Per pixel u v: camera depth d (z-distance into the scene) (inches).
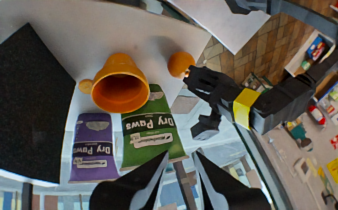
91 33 11.17
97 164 15.02
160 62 16.51
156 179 3.09
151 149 13.07
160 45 14.68
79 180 14.05
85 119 18.33
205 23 19.75
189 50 16.28
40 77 8.80
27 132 6.33
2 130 4.44
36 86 8.18
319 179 44.70
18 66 6.49
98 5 9.48
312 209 29.43
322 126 60.31
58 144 9.00
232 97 7.55
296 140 61.54
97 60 13.61
